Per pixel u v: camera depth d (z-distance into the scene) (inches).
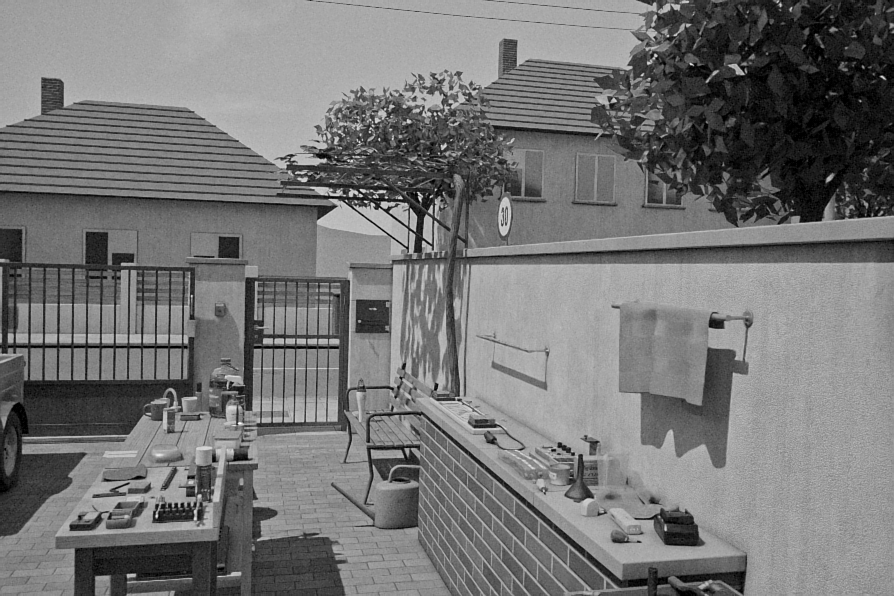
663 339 94.40
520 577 113.28
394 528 188.56
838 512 71.22
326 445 275.73
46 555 165.69
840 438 71.15
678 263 98.71
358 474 238.00
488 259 177.84
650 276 105.57
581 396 126.71
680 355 91.13
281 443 276.91
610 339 116.91
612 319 116.39
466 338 194.62
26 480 221.59
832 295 72.48
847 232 69.22
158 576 125.77
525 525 111.67
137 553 90.79
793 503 77.10
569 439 131.10
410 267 264.76
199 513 93.57
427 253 234.25
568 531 93.82
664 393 93.78
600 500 100.62
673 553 83.48
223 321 283.07
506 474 116.65
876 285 67.40
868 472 67.87
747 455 84.34
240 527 151.92
